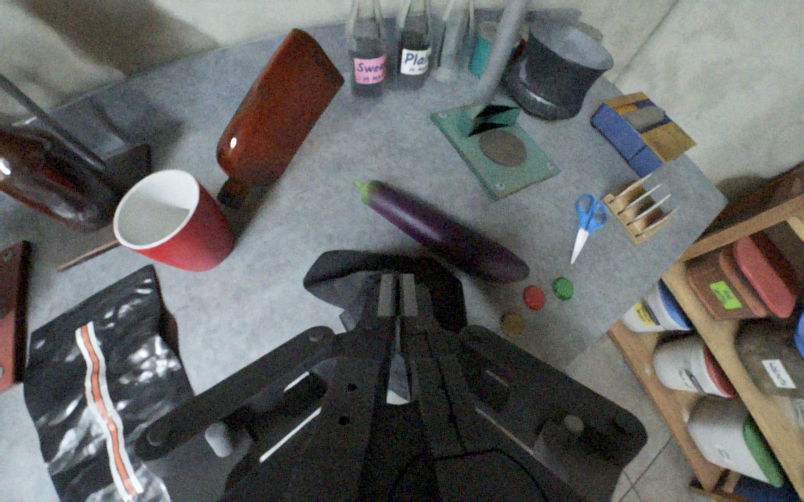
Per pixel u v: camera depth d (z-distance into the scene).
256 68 0.356
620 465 0.051
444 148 0.388
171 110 0.334
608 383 1.084
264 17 0.313
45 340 0.207
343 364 0.067
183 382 0.221
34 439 0.174
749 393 0.639
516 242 0.335
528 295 0.301
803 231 0.431
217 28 0.294
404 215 0.288
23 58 0.191
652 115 0.432
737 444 0.728
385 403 0.064
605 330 0.300
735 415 0.779
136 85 0.280
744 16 0.542
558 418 0.061
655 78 0.838
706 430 0.848
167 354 0.225
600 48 0.366
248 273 0.278
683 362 0.897
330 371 0.083
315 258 0.296
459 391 0.060
